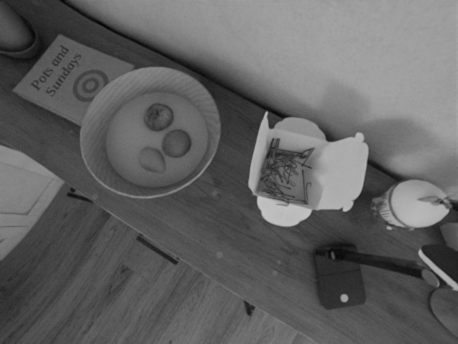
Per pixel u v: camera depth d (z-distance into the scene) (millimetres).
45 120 603
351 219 540
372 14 305
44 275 1267
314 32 370
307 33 379
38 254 1293
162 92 561
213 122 507
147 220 543
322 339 483
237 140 586
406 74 348
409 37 308
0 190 1026
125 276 1266
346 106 476
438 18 288
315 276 513
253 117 599
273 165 554
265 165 565
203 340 1192
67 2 716
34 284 1258
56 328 1210
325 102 500
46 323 1216
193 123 543
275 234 534
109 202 553
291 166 535
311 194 501
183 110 551
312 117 568
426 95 360
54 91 583
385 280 509
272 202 462
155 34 611
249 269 517
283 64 470
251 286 509
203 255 525
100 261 1284
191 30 525
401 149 492
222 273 516
